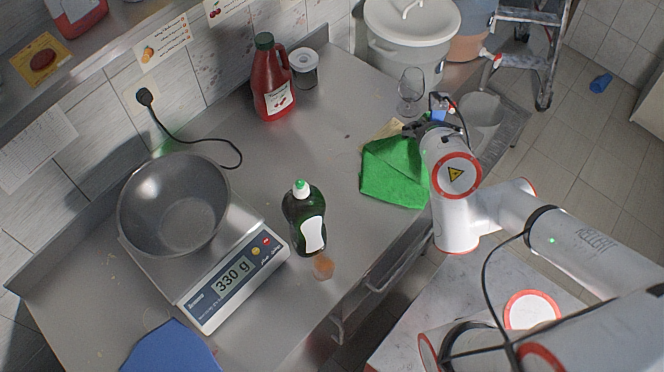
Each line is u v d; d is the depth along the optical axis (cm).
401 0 142.5
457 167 65.3
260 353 89.7
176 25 91.9
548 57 220.8
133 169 106.0
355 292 133.7
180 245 93.3
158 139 108.8
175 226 95.8
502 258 102.7
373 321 177.5
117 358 87.9
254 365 88.3
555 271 187.5
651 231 196.8
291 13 120.9
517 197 68.7
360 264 100.8
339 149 118.6
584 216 202.5
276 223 106.7
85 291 96.3
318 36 136.2
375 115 125.0
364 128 122.4
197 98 111.8
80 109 83.9
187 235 94.6
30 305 93.4
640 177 214.8
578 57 266.7
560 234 56.7
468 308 96.2
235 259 94.1
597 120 236.6
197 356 88.9
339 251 102.6
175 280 89.0
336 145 119.3
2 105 54.9
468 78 172.9
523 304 75.3
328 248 103.1
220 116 122.1
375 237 104.5
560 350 33.8
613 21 235.4
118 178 104.5
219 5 98.3
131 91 92.4
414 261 175.8
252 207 98.9
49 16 66.0
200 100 113.2
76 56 59.8
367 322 177.3
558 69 259.4
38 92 55.9
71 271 99.0
